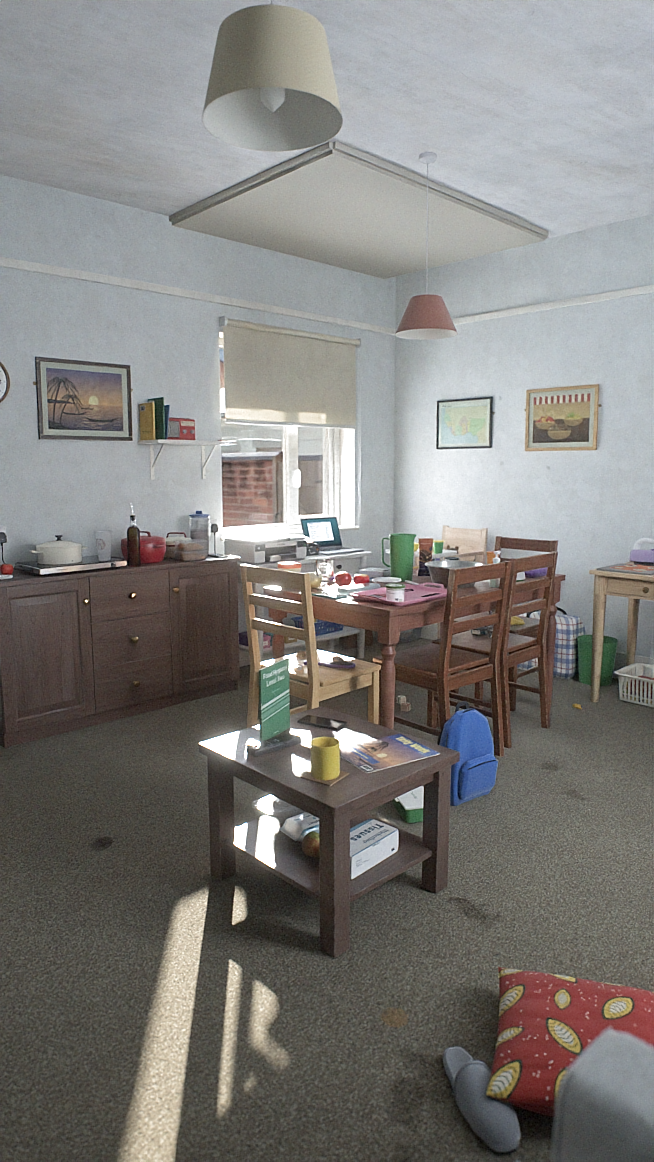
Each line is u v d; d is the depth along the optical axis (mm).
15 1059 1599
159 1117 1455
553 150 3322
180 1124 1439
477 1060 1509
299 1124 1441
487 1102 1422
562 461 4721
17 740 3498
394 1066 1589
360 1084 1540
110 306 4027
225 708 4042
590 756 3337
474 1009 1762
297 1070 1579
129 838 2608
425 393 5472
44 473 3869
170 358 4317
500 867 2409
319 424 5144
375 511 5666
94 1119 1447
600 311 4436
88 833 2642
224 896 2251
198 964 1933
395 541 3605
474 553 4939
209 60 2569
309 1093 1517
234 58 1606
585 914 2141
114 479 4149
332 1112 1469
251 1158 1364
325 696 3023
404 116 3005
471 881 2328
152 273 4180
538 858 2461
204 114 1736
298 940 2036
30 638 3465
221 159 3432
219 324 4521
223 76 1621
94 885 2306
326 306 5117
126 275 4072
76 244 3858
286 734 2326
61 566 3557
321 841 1951
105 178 3640
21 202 3639
